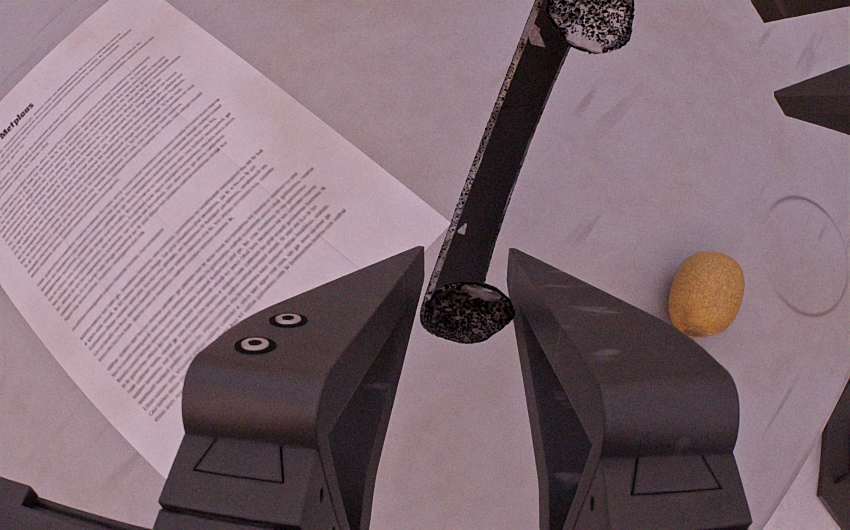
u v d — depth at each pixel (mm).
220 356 77
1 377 271
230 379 73
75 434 271
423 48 351
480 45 356
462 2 363
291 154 324
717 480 67
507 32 361
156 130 318
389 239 318
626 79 363
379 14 354
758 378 324
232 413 72
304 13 348
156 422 280
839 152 378
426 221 323
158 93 324
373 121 334
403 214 323
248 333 85
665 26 381
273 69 336
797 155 369
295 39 343
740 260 342
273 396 72
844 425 486
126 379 283
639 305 326
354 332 89
